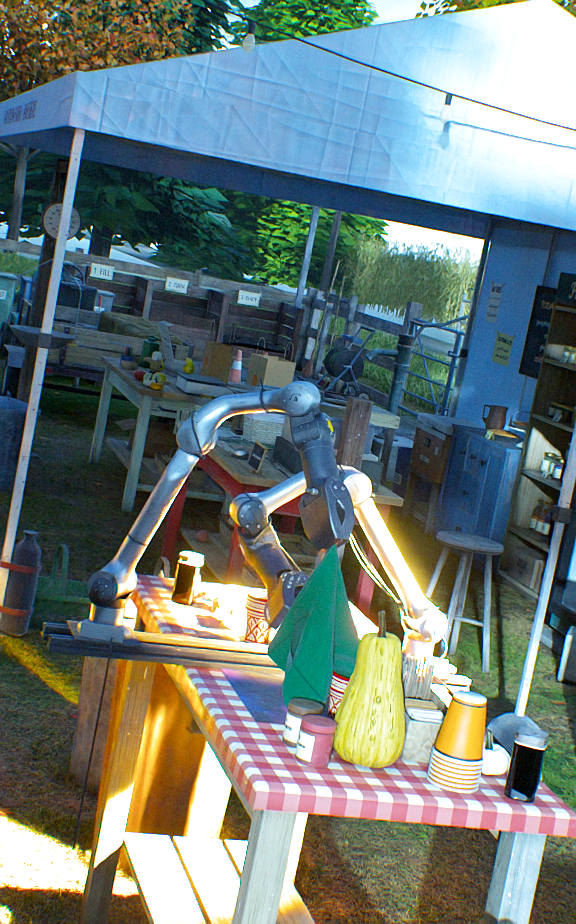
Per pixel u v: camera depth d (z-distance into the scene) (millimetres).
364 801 2642
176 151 10825
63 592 6574
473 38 6495
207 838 4400
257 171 11049
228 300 20734
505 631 8166
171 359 10704
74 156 6175
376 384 22366
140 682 3873
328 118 6391
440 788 2754
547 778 5887
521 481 9540
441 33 6456
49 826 4572
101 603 3130
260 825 2652
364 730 2754
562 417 9167
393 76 6433
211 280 21774
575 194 6725
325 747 2734
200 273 21743
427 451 10795
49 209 10157
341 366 18382
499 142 6598
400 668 2778
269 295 22025
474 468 9987
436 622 3348
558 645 7969
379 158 6473
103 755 4865
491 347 11208
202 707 3004
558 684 7232
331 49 6348
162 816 4318
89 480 10288
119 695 4370
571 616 7972
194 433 3075
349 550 9609
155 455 10162
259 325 21879
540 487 9580
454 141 6546
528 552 9411
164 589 3819
